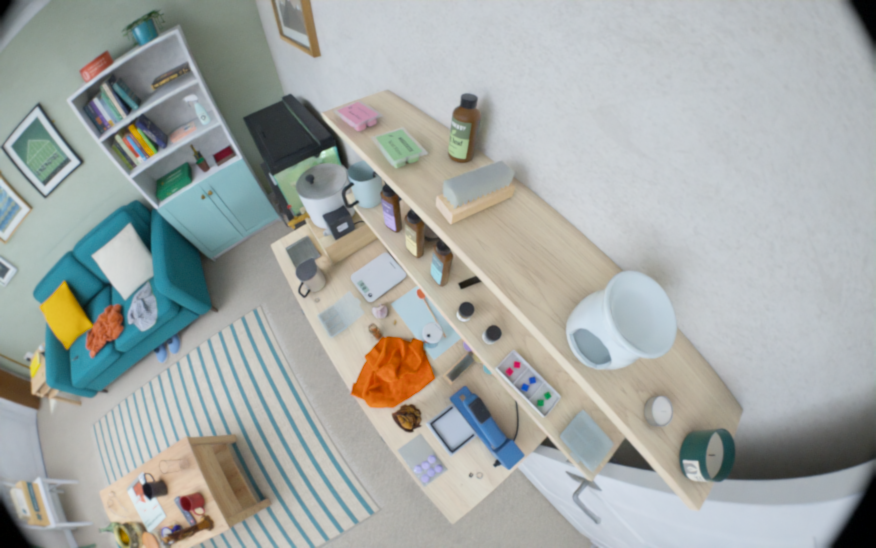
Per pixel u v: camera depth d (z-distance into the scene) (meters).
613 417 0.257
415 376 0.867
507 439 0.720
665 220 0.265
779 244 0.153
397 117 0.525
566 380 0.528
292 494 1.153
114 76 0.740
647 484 0.319
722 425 0.229
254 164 1.897
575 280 0.342
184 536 0.532
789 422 0.160
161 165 1.331
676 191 0.237
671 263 0.282
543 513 1.155
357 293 1.019
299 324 1.702
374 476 1.261
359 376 0.857
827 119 0.067
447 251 0.512
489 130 0.430
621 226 0.324
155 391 1.323
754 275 0.189
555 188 0.387
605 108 0.257
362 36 0.544
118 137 0.895
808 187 0.108
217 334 1.606
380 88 0.625
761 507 0.107
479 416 0.665
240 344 1.589
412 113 0.536
